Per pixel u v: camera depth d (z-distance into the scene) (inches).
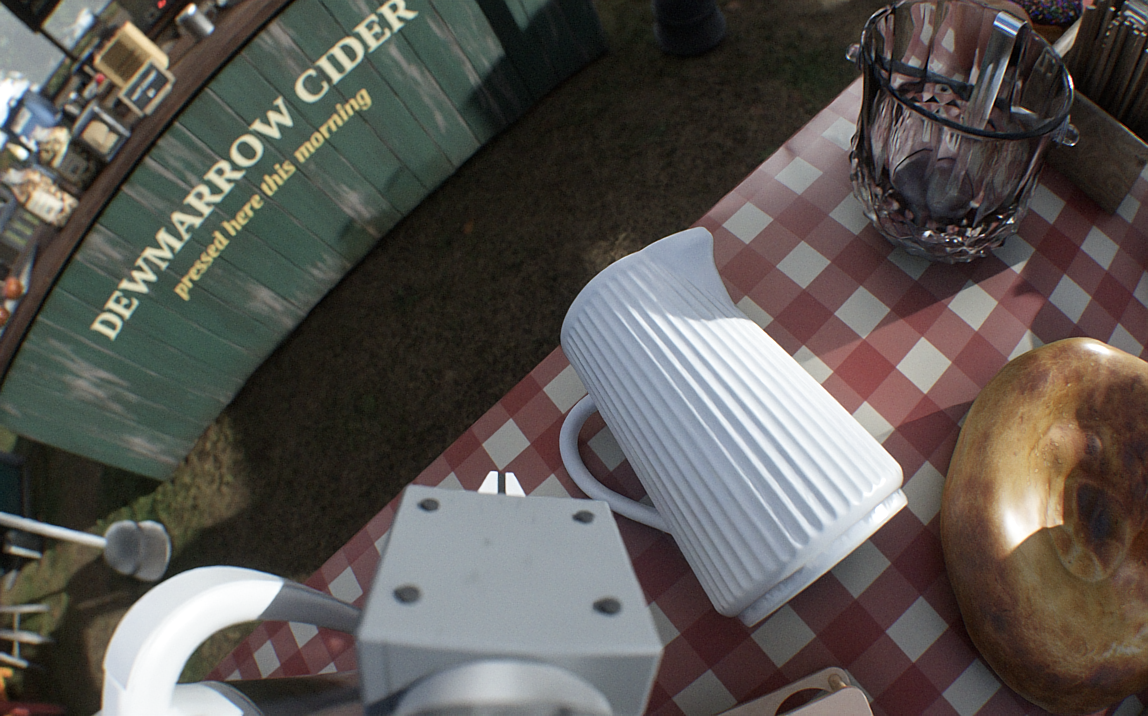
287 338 74.21
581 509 7.10
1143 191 10.68
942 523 9.71
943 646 9.54
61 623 76.00
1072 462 8.99
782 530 7.99
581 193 64.35
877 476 8.14
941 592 10.03
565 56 69.50
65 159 40.34
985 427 9.68
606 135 66.48
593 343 11.50
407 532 5.90
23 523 47.93
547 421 15.07
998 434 9.44
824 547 7.78
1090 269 10.89
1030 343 11.07
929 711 9.08
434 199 73.03
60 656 72.47
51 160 39.28
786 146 15.71
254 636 15.83
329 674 8.22
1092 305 10.60
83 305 48.39
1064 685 6.92
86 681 66.92
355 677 8.35
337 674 8.31
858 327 12.99
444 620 4.58
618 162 64.42
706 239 11.76
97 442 59.78
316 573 15.91
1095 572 8.08
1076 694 6.76
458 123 67.41
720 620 11.63
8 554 90.34
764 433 8.84
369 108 58.35
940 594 10.02
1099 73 9.06
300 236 63.96
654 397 10.14
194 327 61.39
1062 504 8.93
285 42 46.68
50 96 103.71
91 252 45.78
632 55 71.47
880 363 12.46
